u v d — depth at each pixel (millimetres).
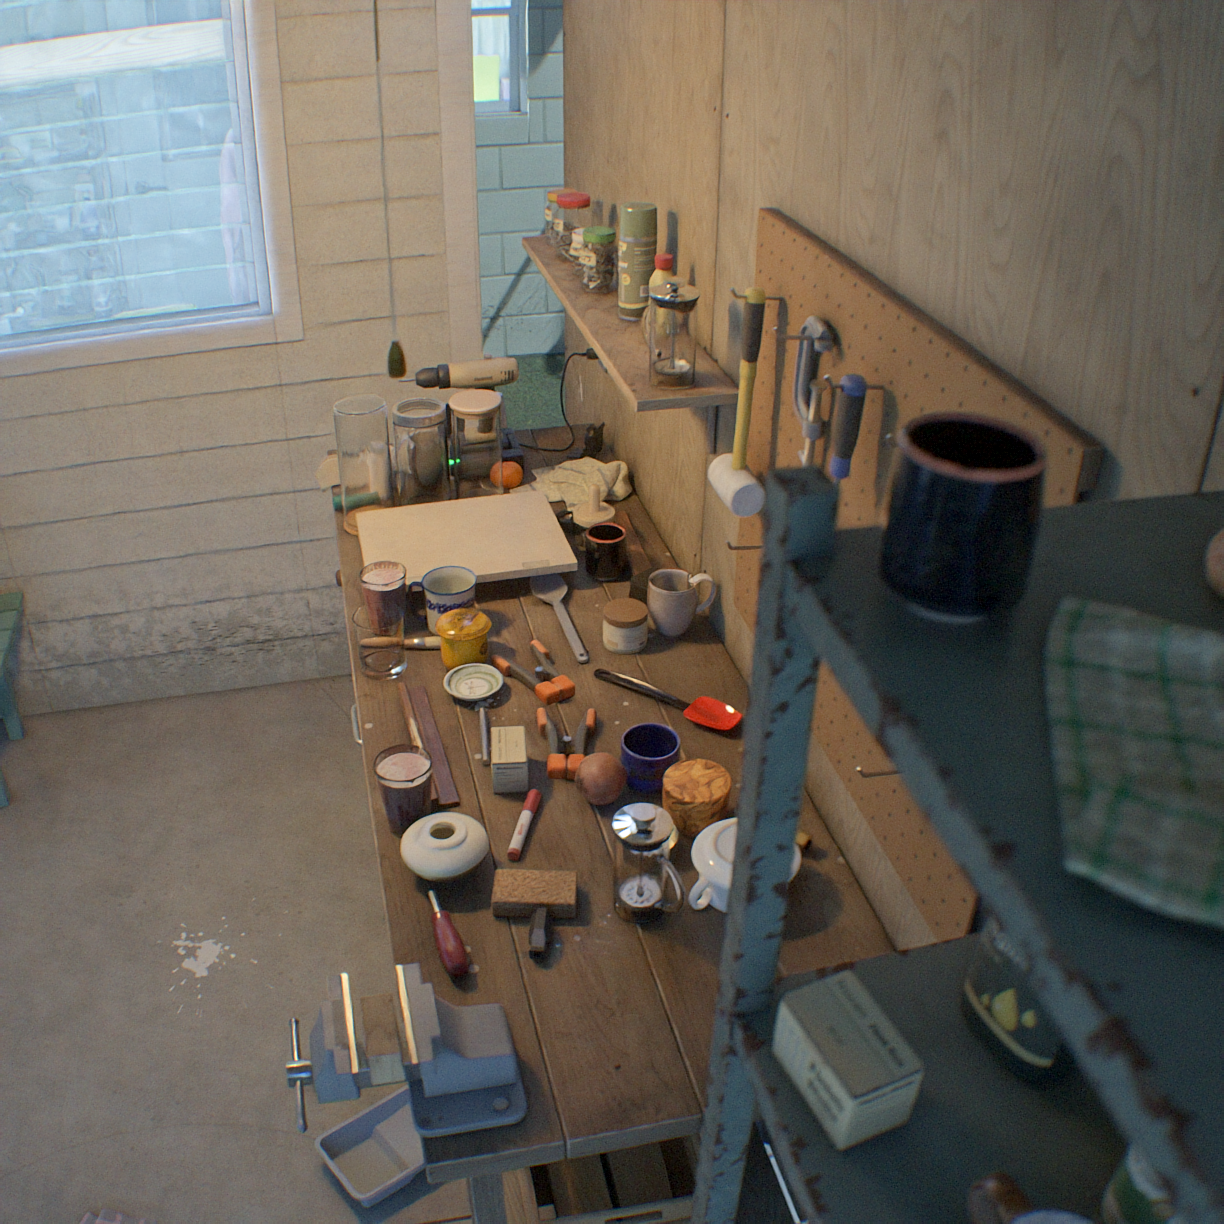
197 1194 2155
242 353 3002
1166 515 716
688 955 1549
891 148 1284
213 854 2945
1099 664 574
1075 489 1006
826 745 1658
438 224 2940
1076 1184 742
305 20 2600
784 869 800
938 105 1167
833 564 662
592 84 2531
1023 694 562
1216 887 431
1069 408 1038
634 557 2372
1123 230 917
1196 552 678
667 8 1960
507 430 2769
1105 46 887
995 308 1133
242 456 3152
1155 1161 372
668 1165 2008
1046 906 448
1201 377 855
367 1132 2273
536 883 1617
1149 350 912
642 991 1500
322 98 2708
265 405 3091
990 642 599
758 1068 835
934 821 523
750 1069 850
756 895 808
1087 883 458
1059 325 1032
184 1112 2312
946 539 577
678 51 1940
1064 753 519
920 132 1214
